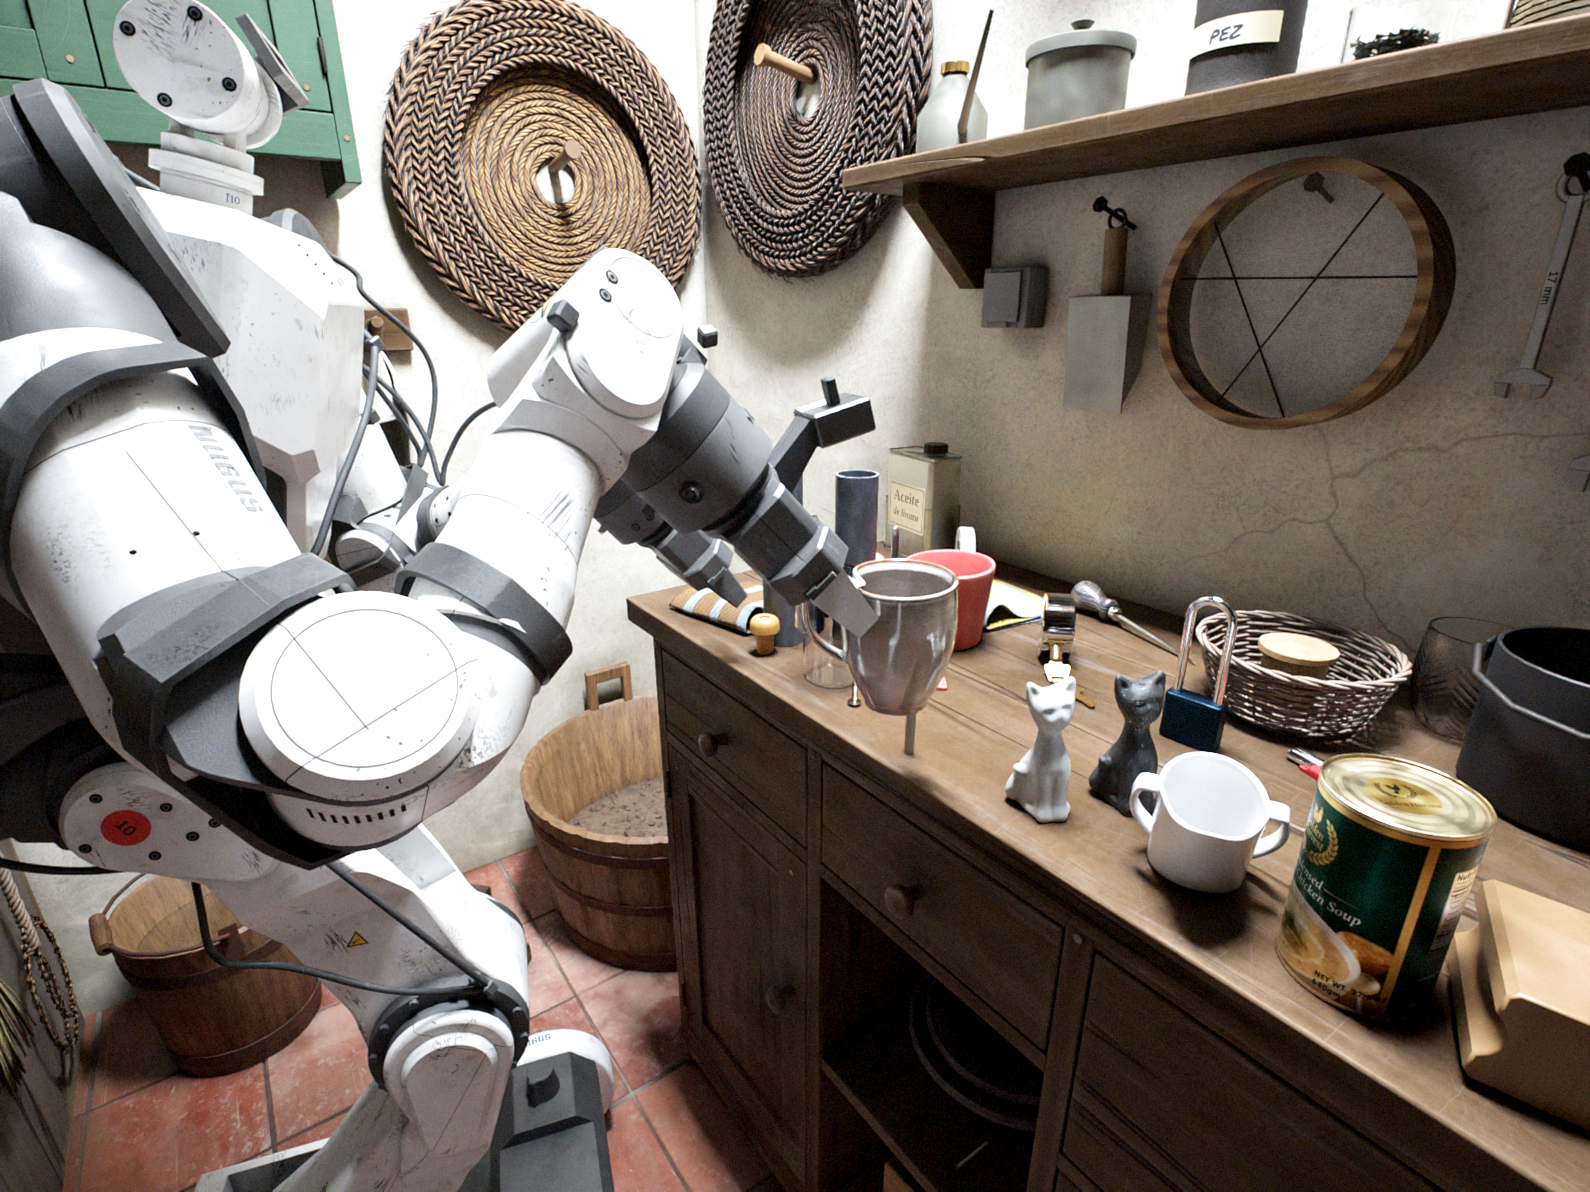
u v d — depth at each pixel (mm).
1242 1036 462
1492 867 556
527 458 385
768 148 1484
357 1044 1407
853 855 808
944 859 691
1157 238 951
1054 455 1135
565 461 394
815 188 1401
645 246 1632
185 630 264
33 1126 1125
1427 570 801
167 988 1246
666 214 1639
